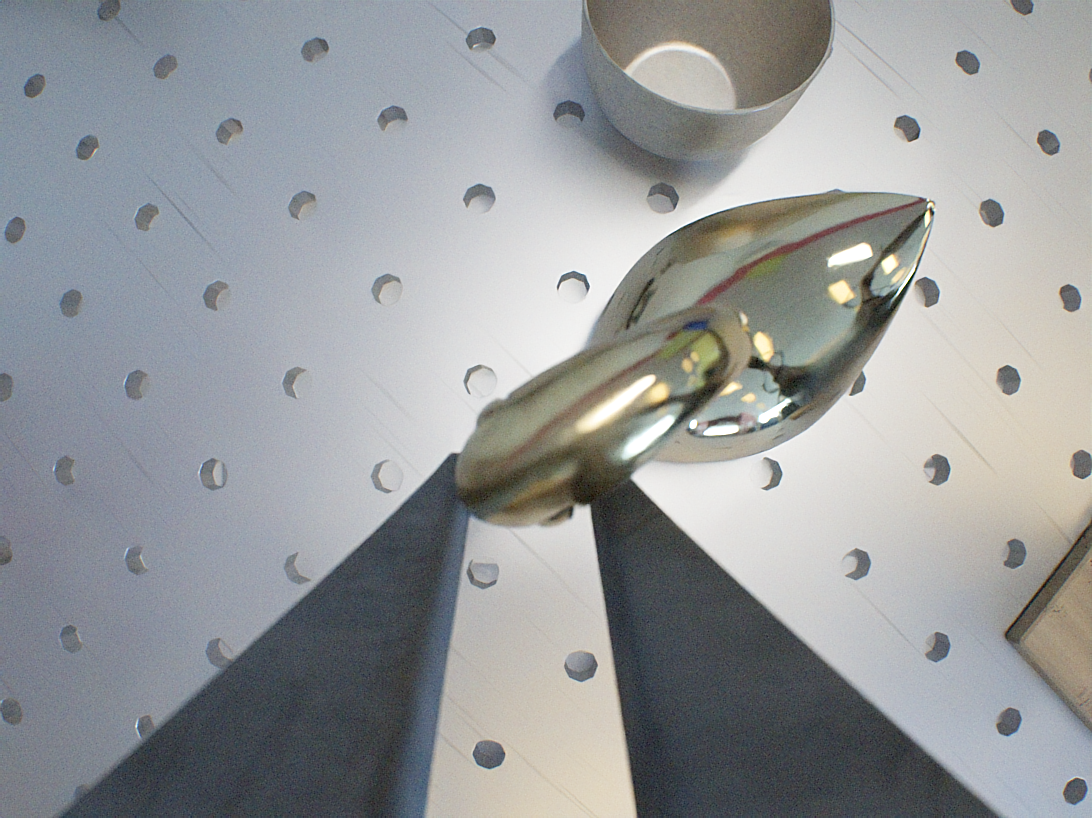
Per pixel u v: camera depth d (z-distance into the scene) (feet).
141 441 0.855
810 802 0.170
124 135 0.885
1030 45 0.890
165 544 0.846
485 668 0.835
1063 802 0.815
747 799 0.172
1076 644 0.792
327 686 0.214
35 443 0.856
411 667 0.231
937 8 0.894
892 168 0.876
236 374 0.861
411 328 0.864
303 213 0.915
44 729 0.828
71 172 0.882
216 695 0.205
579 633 0.837
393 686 0.218
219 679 0.214
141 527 0.848
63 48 0.897
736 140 0.729
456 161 0.878
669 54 0.880
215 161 0.881
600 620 0.838
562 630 0.838
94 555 0.845
